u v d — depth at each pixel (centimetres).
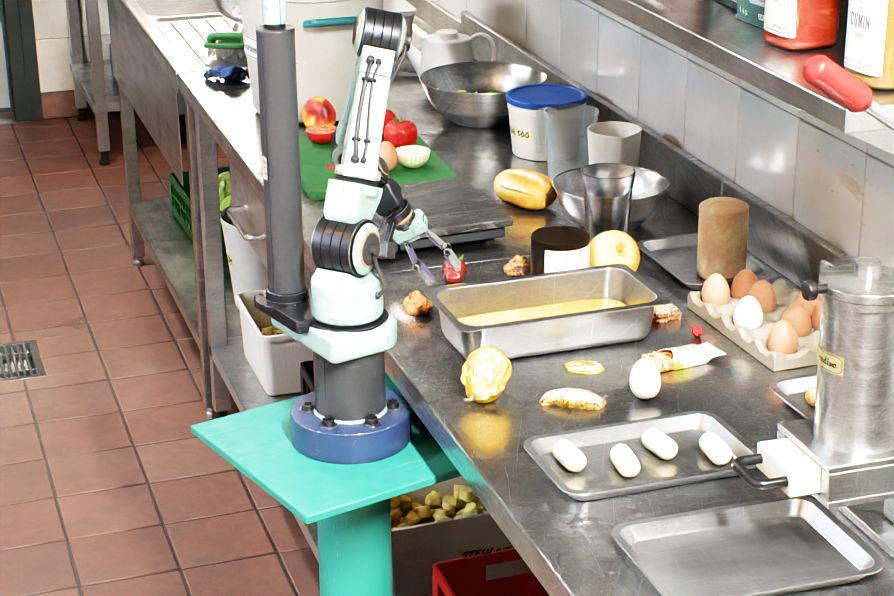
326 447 251.8
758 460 205.5
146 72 465.3
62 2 692.0
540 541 211.4
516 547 216.9
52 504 409.4
